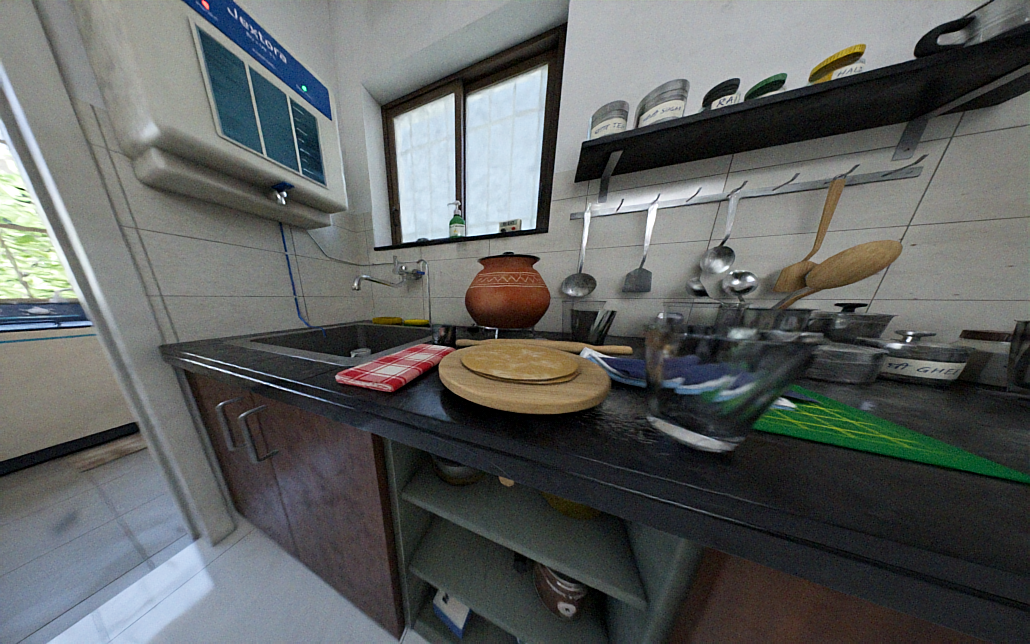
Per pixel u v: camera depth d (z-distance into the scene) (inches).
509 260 19.06
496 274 18.84
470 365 10.22
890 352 11.57
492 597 13.05
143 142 14.81
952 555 3.68
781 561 4.61
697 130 15.65
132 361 17.65
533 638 11.49
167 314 19.19
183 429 20.54
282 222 26.08
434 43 25.36
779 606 5.59
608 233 22.85
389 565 13.48
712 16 17.15
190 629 17.54
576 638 11.50
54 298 41.14
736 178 18.47
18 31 12.99
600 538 10.45
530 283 18.45
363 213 34.75
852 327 15.10
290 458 15.45
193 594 19.60
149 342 18.32
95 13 13.00
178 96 13.87
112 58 13.45
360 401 9.19
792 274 17.76
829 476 5.28
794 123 14.98
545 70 26.21
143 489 30.19
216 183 17.77
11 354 31.49
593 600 12.96
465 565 14.60
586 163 19.55
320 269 31.42
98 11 12.82
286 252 26.88
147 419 20.30
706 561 6.51
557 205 24.05
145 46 12.69
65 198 14.67
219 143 15.70
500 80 27.99
